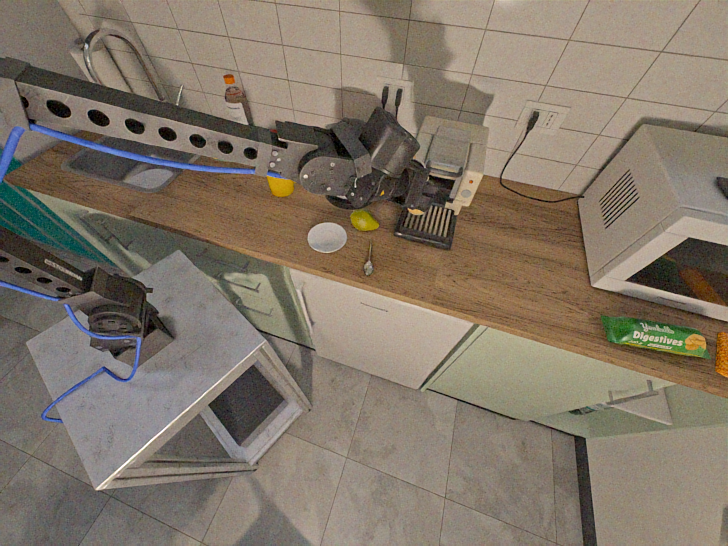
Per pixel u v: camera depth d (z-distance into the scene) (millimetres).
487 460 1284
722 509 756
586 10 640
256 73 1003
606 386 799
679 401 916
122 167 1197
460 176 583
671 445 924
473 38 741
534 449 1312
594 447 1221
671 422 917
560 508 1193
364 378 1479
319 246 809
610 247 710
